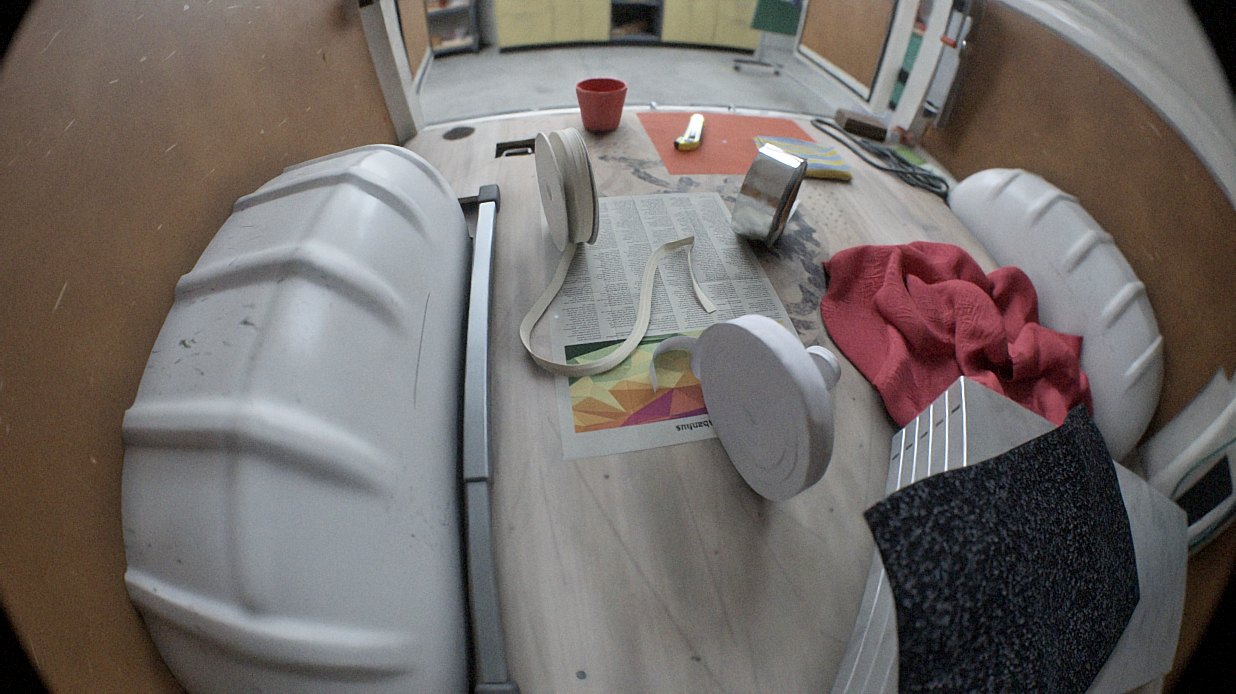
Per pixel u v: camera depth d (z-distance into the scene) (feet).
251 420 0.562
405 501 0.839
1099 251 1.243
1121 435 1.033
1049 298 1.624
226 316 0.696
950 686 0.423
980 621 0.489
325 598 0.537
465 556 1.084
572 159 1.465
